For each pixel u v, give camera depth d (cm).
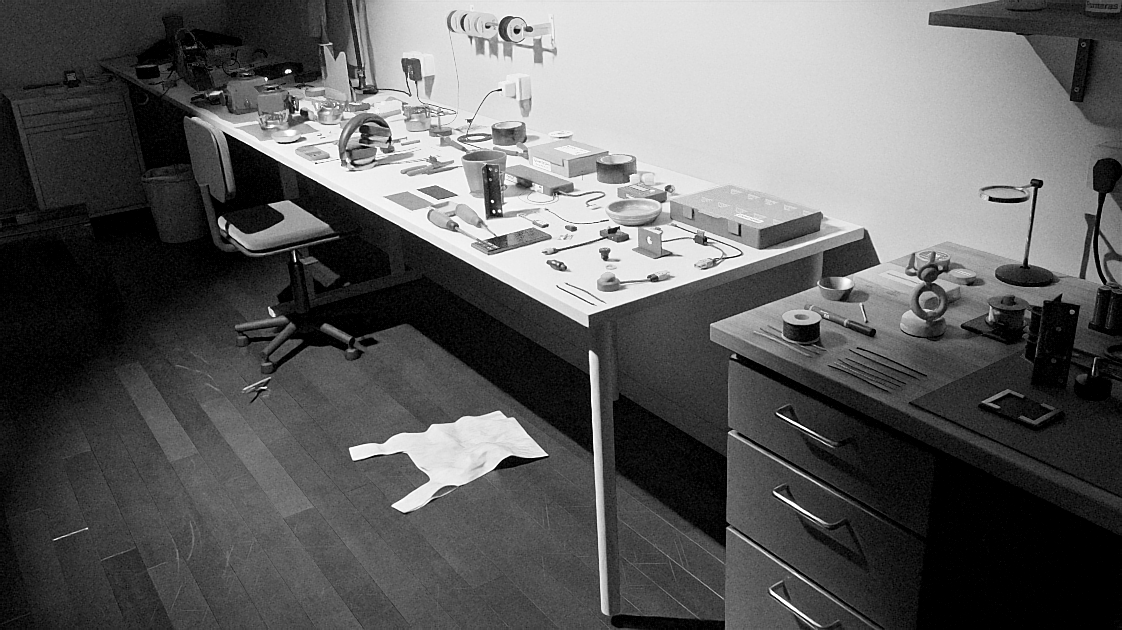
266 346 326.4
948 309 157.7
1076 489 110.7
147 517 251.7
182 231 458.5
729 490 168.3
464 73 330.2
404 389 309.7
